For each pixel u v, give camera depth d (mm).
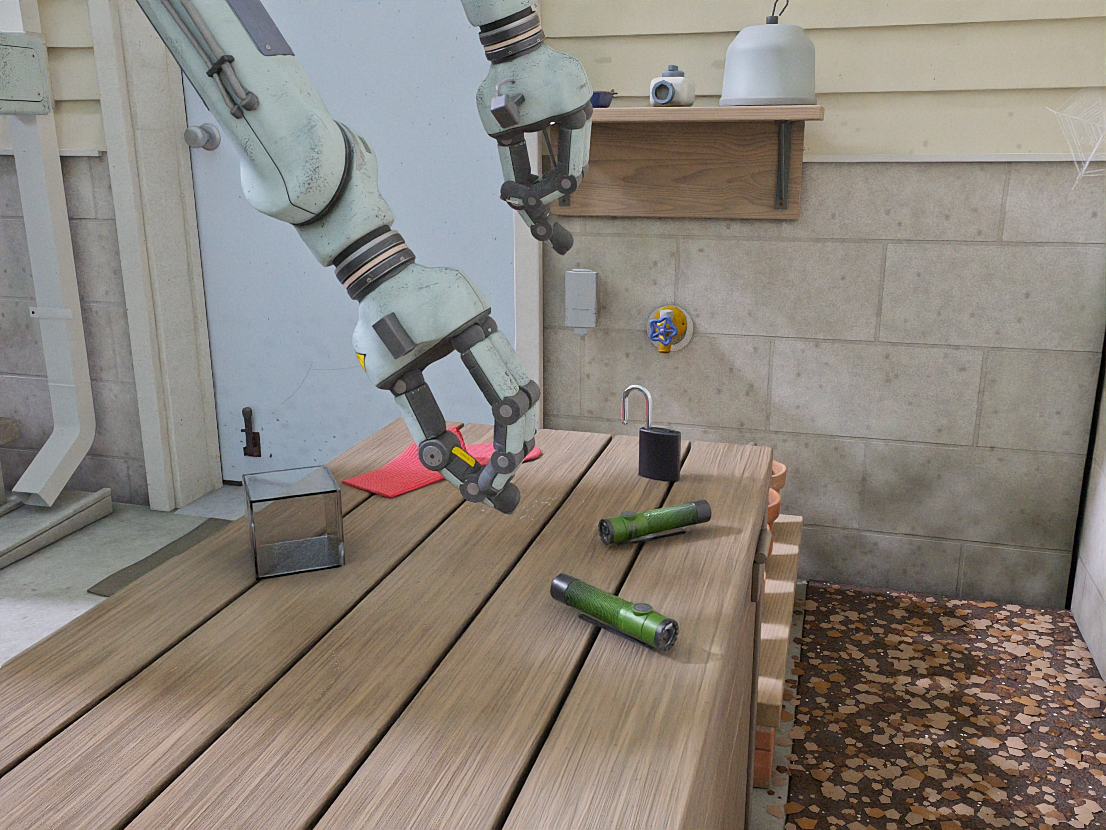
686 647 783
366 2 2292
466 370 2460
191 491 2629
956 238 1929
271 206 738
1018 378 1964
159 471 2548
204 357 2619
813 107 1731
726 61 1824
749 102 1775
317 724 683
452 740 665
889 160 1915
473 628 813
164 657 772
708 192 2014
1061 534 2018
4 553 2244
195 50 726
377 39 2307
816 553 2167
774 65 1754
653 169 2032
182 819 591
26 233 2407
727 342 2102
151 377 2480
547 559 944
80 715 704
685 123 1992
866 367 2037
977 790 1487
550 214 1050
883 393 2041
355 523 1033
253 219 2514
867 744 1595
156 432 2519
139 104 2339
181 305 2534
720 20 1939
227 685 732
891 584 2140
